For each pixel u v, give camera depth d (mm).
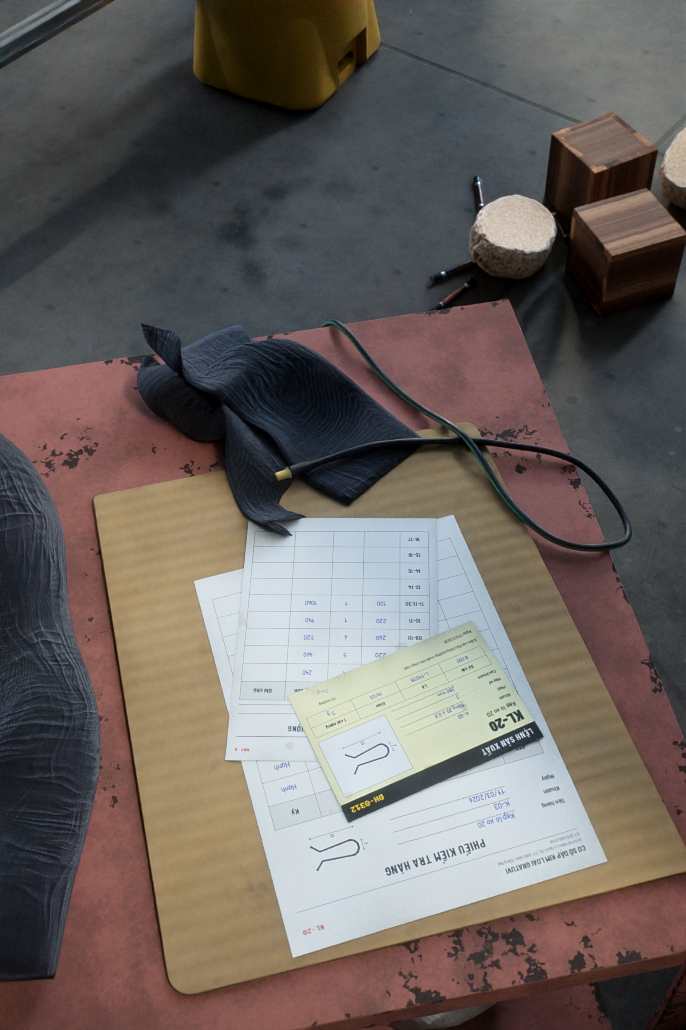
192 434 1006
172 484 979
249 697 855
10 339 1991
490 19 2546
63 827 780
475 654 869
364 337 1086
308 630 887
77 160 2291
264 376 1016
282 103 2347
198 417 1005
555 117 2320
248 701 853
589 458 1786
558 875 768
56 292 2060
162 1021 726
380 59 2467
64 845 774
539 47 2473
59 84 2454
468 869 773
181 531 949
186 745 834
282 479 967
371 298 2021
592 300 1980
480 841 784
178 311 2019
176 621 898
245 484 966
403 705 846
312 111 2362
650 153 2022
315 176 2233
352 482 971
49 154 2306
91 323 2008
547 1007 1173
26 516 884
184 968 741
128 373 1069
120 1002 734
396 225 2137
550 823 790
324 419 1012
